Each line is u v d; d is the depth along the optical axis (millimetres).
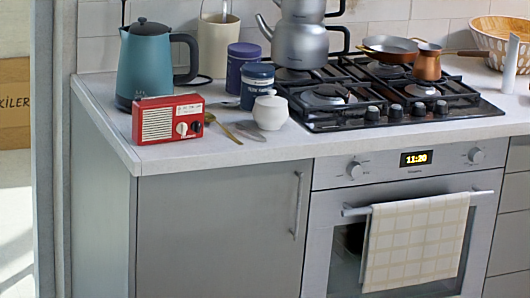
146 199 2471
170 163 2425
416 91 2935
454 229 2807
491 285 3034
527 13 3456
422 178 2775
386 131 2666
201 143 2512
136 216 2487
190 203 2523
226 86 2837
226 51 2921
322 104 2786
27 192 4241
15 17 4531
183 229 2543
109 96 2765
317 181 2643
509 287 3069
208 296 2648
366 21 3221
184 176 2488
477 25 3285
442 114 2787
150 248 2527
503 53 3126
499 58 3152
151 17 2941
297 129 2637
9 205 4120
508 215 2952
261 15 3073
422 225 2757
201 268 2607
